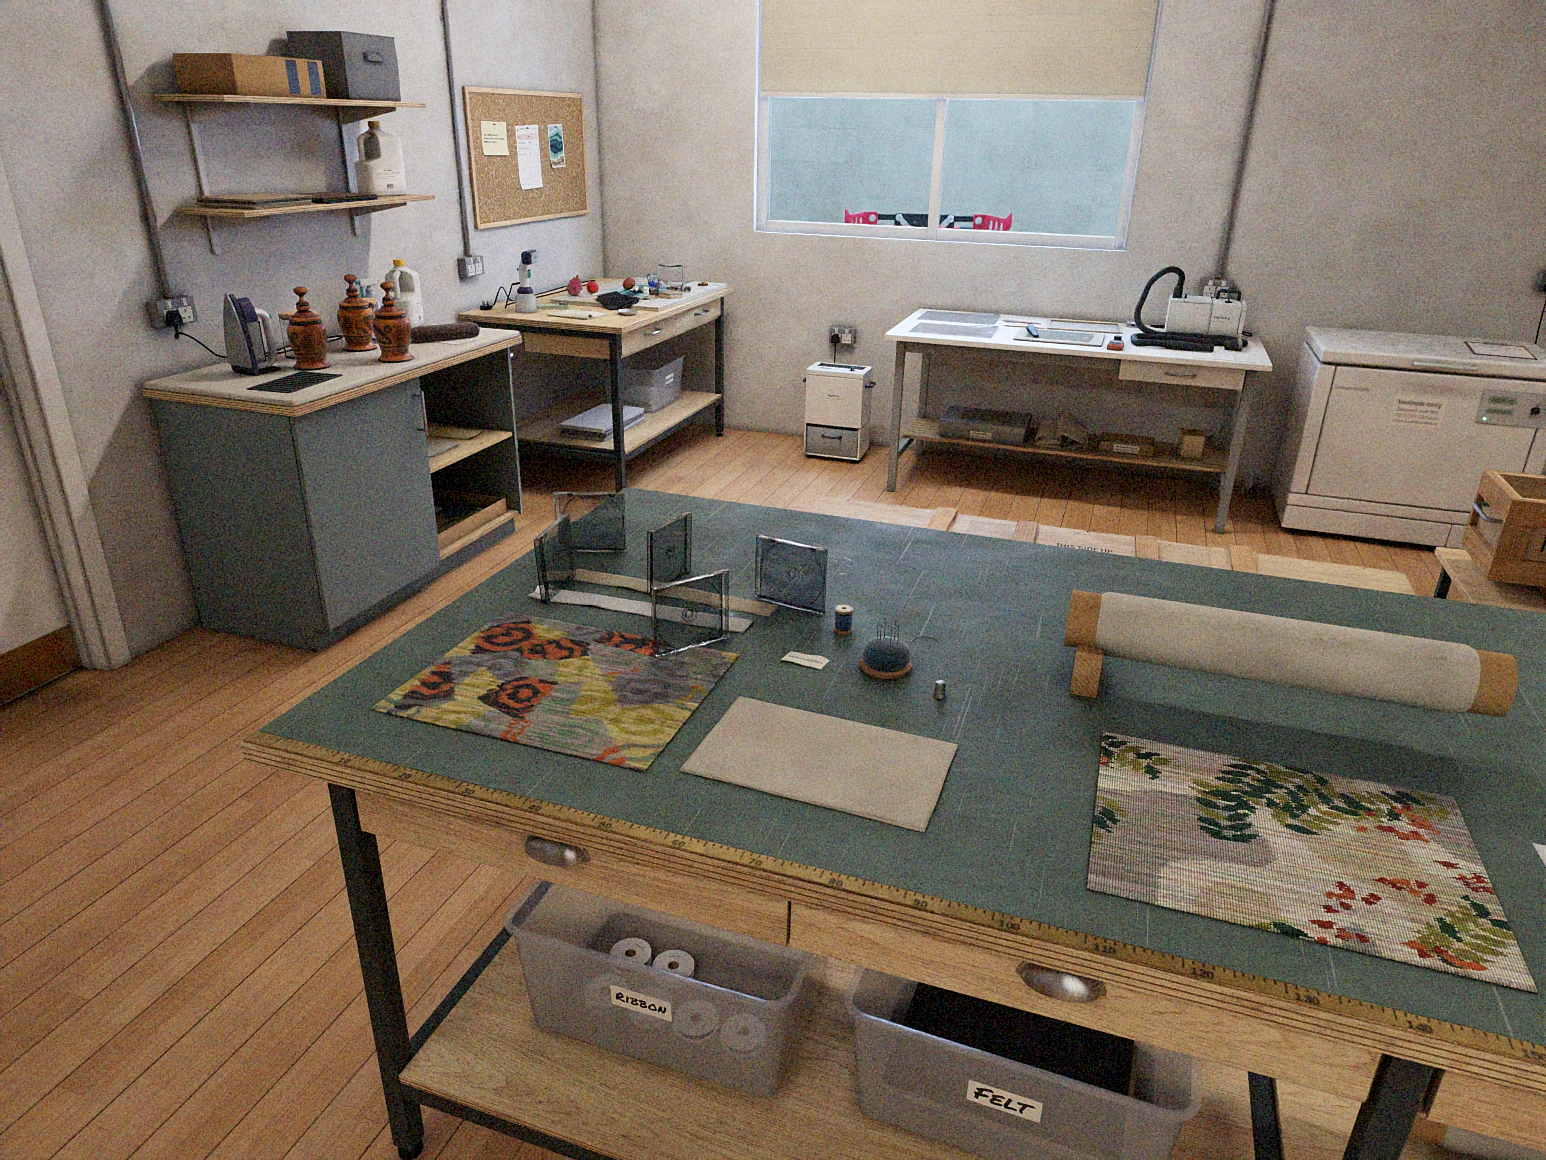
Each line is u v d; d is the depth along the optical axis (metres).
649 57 5.646
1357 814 1.338
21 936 2.330
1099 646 1.598
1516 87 4.460
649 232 6.019
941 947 1.263
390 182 4.053
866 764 1.423
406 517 3.827
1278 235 4.963
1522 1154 1.587
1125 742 1.486
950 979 1.277
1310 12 4.602
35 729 3.108
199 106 3.386
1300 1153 1.649
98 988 2.195
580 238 5.884
